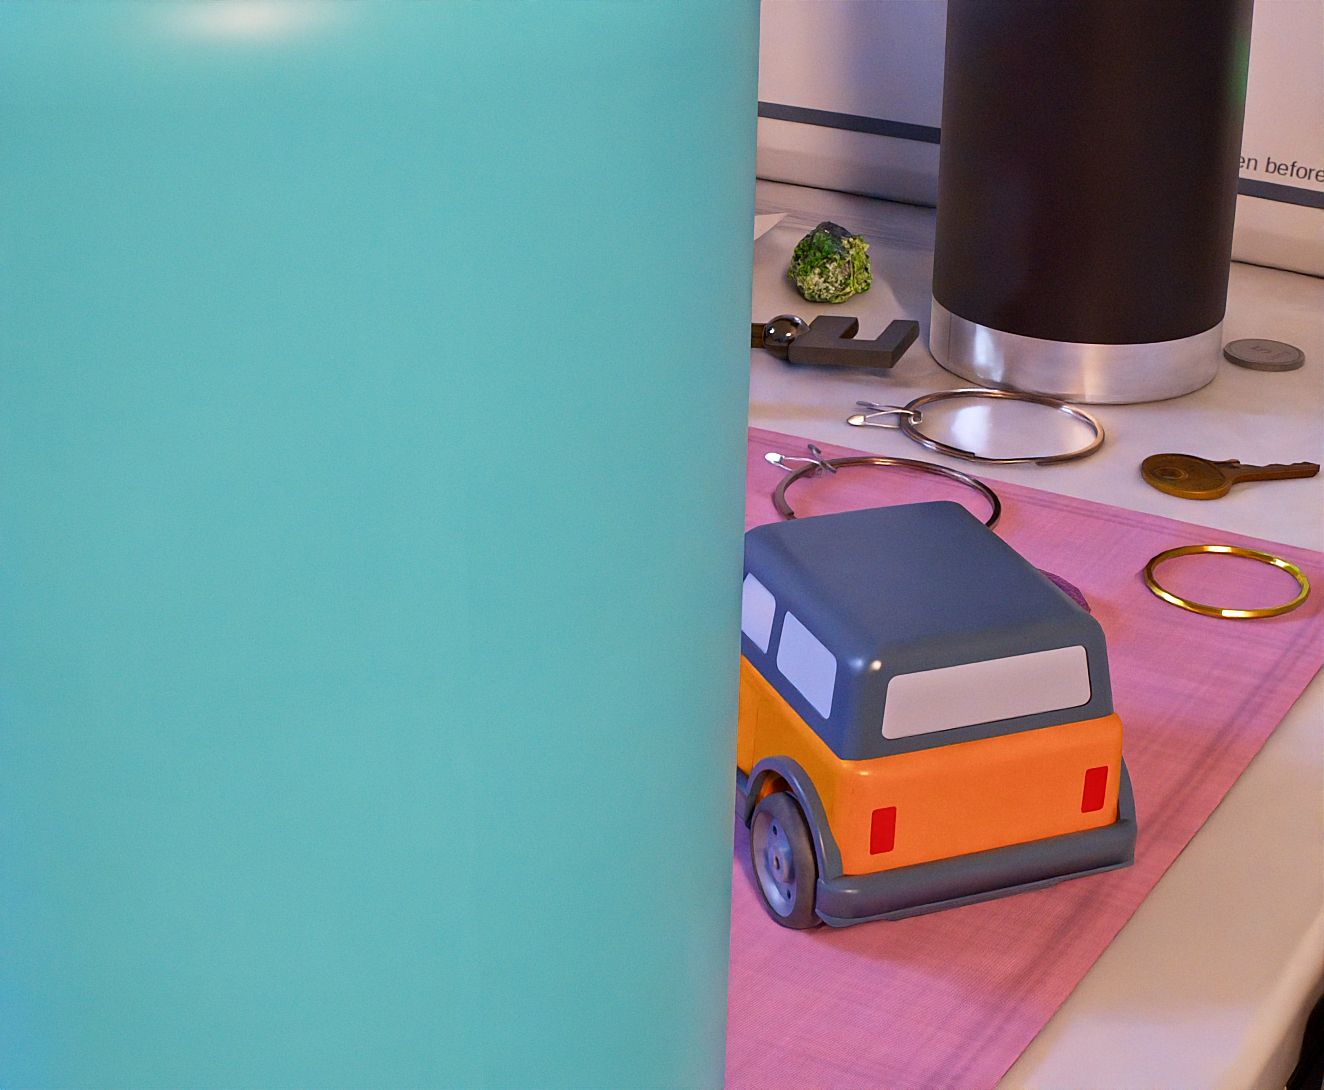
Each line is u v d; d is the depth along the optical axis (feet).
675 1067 0.751
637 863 0.694
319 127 0.545
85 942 0.645
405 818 0.633
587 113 0.580
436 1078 0.675
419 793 0.632
